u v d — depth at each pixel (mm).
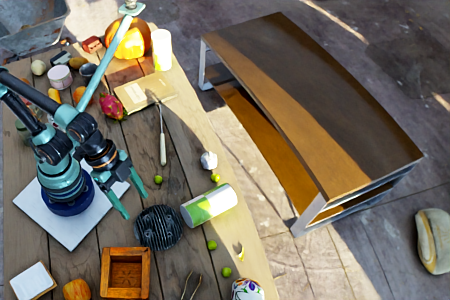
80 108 940
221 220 863
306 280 1218
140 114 1172
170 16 2511
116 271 902
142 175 1044
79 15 2988
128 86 1244
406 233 1050
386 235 1103
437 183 1045
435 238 915
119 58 1369
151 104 1162
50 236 1063
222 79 1805
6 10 2594
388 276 1020
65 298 889
